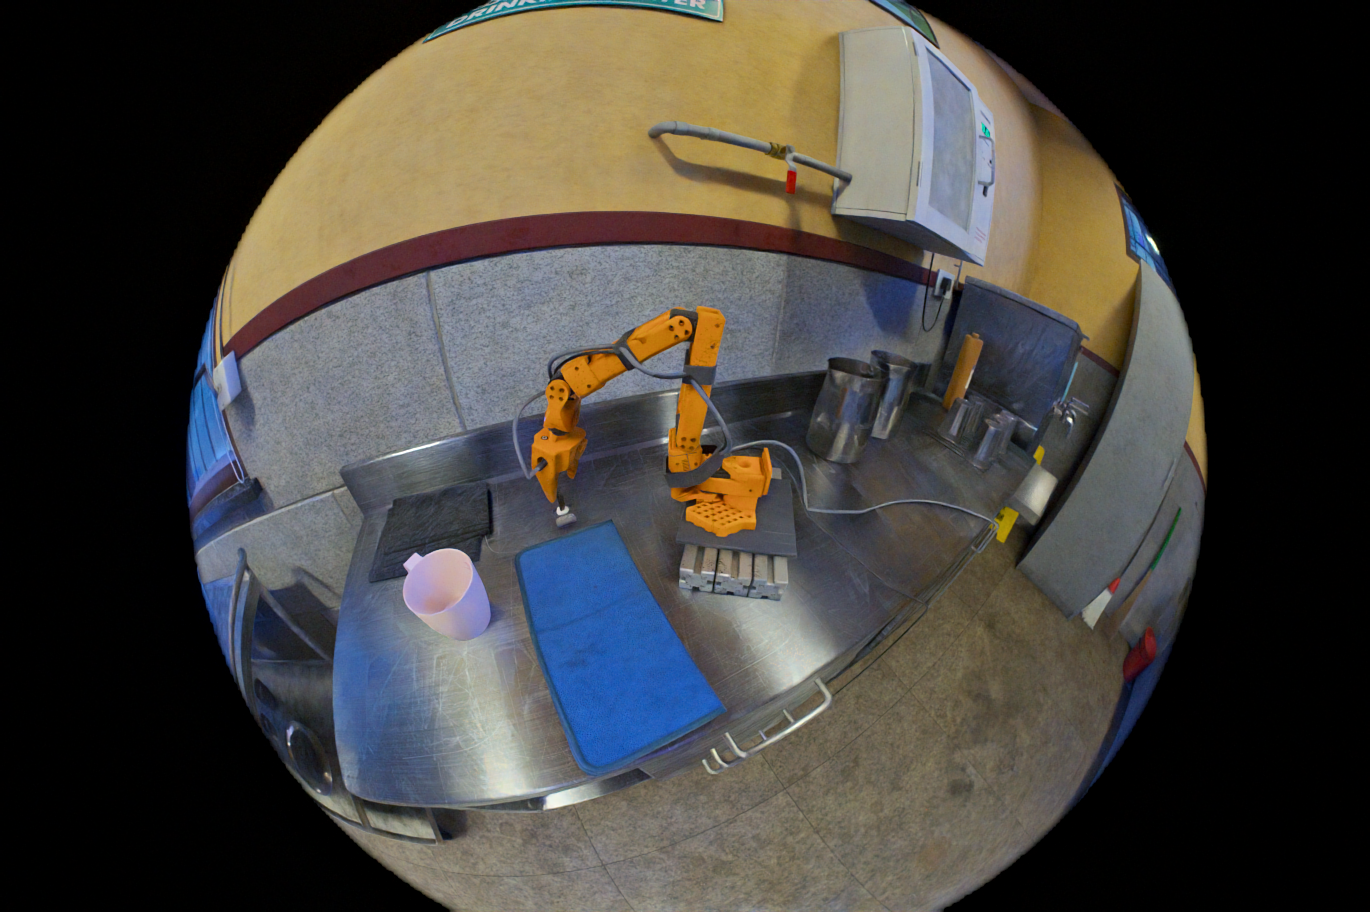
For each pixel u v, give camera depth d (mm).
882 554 445
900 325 834
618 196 395
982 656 1017
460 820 485
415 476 449
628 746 239
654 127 324
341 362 313
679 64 279
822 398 607
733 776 766
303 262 195
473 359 430
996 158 595
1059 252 955
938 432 776
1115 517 783
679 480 390
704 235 478
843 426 585
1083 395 1120
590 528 457
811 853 526
